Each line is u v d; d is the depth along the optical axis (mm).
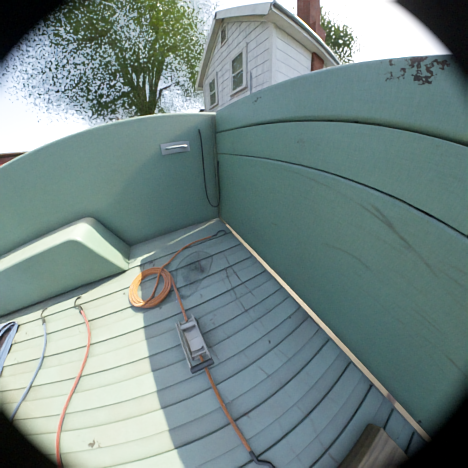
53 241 229
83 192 309
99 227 375
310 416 112
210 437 99
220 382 184
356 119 100
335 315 221
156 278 398
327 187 179
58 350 154
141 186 420
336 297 214
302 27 966
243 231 503
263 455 71
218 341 257
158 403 140
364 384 129
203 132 418
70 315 245
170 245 522
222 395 162
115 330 243
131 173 376
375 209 123
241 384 178
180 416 125
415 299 84
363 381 135
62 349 160
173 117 339
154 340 242
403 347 90
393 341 107
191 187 529
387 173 96
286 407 134
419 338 71
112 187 362
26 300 194
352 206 152
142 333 256
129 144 320
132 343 231
